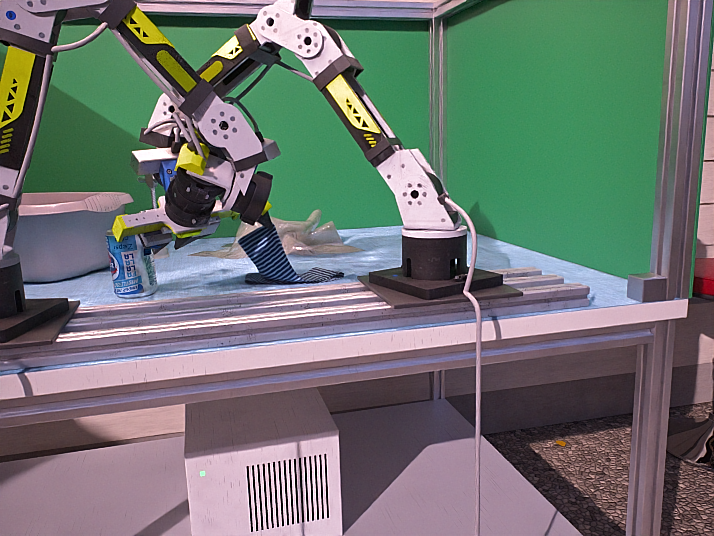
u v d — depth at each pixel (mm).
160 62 736
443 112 1717
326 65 862
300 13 914
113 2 705
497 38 1413
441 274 855
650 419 956
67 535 1271
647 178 983
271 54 922
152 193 1362
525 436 2113
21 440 1765
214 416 1270
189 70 749
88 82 1509
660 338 932
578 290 880
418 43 1703
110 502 1383
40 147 1508
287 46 870
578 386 2190
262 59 924
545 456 1978
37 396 713
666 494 1753
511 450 2022
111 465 1544
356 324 801
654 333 929
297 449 1180
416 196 869
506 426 2150
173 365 737
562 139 1198
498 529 1247
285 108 1642
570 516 1665
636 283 910
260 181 813
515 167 1380
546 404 2172
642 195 997
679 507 1691
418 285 832
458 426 1695
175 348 746
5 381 691
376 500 1359
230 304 845
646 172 984
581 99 1130
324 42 857
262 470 1169
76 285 1131
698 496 1740
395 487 1407
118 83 1526
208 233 917
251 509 1178
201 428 1218
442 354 850
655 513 995
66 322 773
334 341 785
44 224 1110
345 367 815
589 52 1098
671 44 861
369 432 1675
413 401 2045
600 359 2187
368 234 1639
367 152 863
